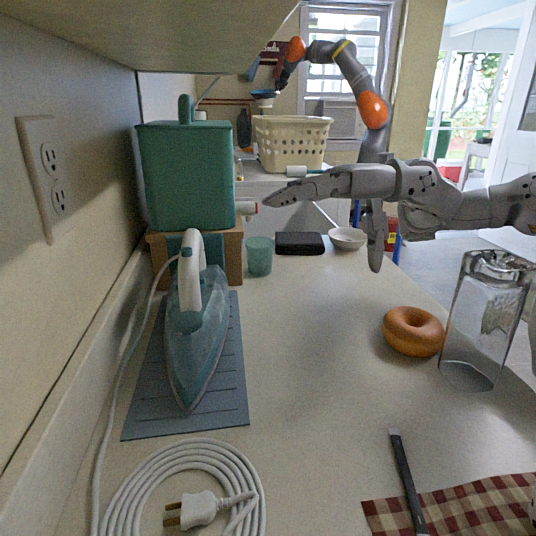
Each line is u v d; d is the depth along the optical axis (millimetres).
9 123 285
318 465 344
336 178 388
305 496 316
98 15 280
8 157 282
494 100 6251
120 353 478
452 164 6128
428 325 497
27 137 302
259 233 1574
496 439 373
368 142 2110
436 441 370
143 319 575
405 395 429
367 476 334
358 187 393
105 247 498
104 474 333
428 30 2713
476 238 3631
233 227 656
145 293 639
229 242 646
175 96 1380
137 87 741
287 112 2891
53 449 290
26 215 303
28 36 321
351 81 2067
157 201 601
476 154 3864
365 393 431
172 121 687
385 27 2832
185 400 386
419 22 2681
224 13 268
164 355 488
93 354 384
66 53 400
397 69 2829
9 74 288
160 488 322
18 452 264
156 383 439
